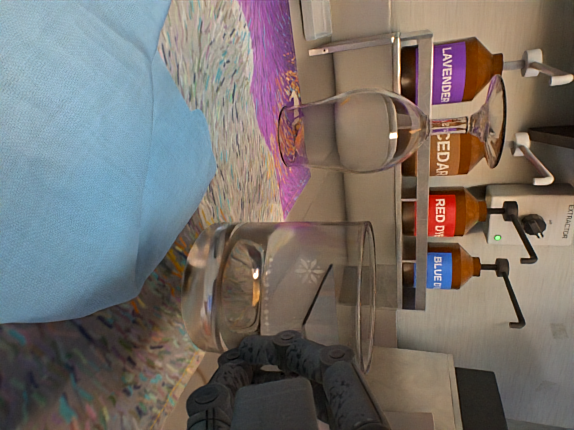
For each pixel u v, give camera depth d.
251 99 0.275
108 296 0.120
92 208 0.114
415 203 0.522
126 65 0.132
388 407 0.650
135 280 0.136
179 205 0.171
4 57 0.096
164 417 0.177
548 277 0.665
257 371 0.140
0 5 0.093
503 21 0.508
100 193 0.116
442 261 0.553
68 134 0.111
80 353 0.132
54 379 0.122
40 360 0.117
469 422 0.626
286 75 0.354
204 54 0.212
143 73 0.140
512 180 0.603
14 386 0.110
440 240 0.691
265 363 0.131
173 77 0.184
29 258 0.097
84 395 0.133
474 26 0.520
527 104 0.547
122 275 0.121
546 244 0.584
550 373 0.762
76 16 0.116
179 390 0.188
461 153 0.462
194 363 0.201
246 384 0.129
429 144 0.447
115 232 0.118
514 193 0.571
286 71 0.355
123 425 0.151
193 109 0.201
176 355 0.186
